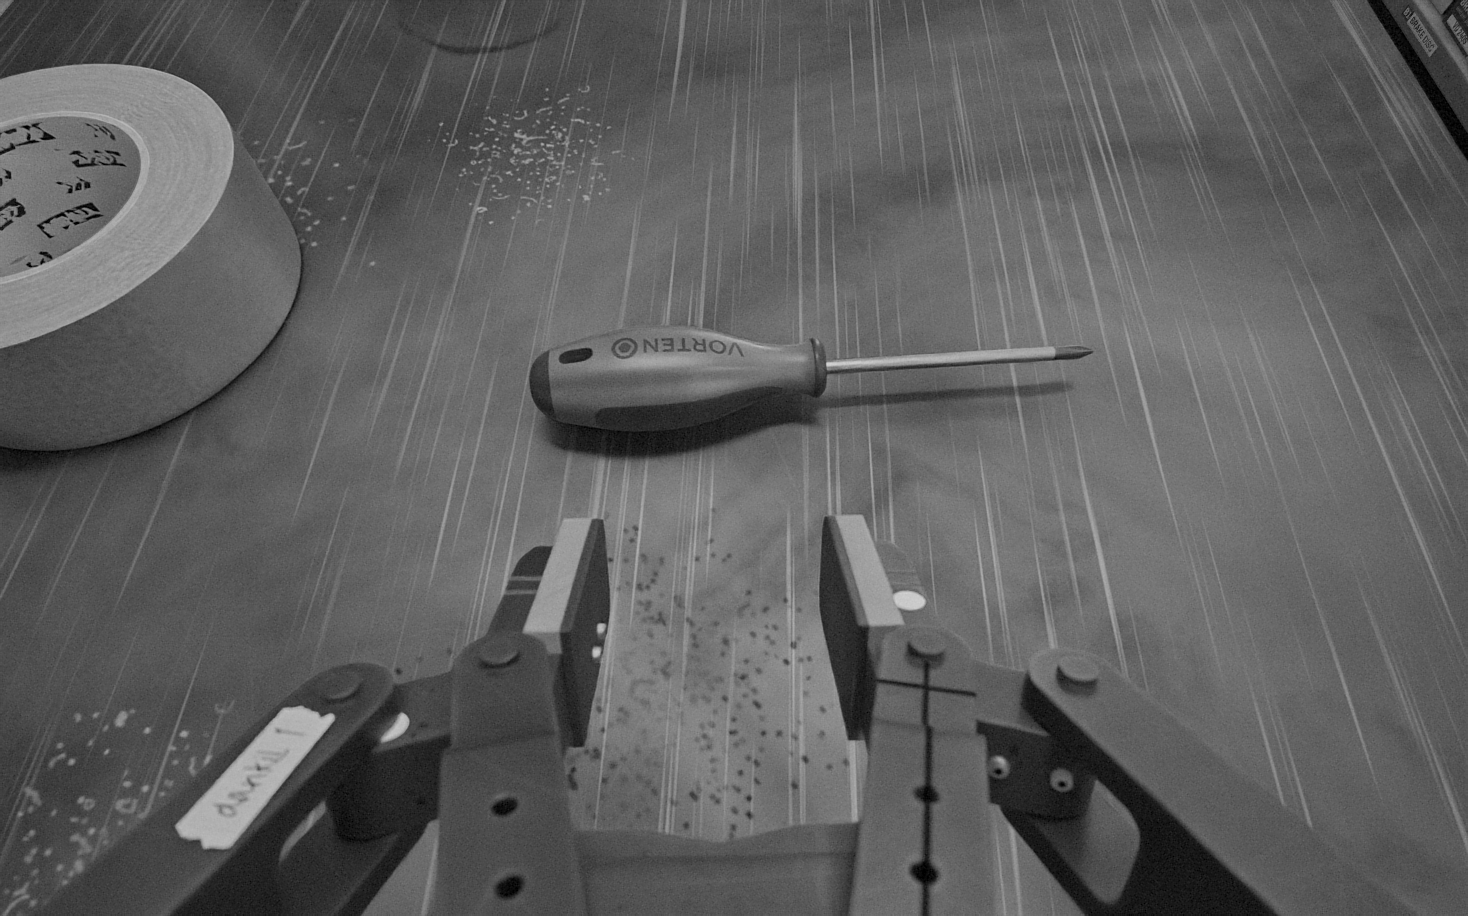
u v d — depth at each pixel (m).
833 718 0.218
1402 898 0.200
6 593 0.227
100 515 0.240
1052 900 0.197
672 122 0.336
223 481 0.247
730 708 0.218
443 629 0.226
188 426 0.257
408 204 0.308
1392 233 0.317
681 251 0.300
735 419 0.264
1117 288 0.297
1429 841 0.206
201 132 0.253
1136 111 0.349
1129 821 0.207
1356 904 0.070
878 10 0.380
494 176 0.317
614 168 0.321
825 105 0.344
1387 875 0.202
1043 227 0.312
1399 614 0.237
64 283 0.221
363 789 0.094
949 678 0.098
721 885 0.072
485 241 0.300
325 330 0.277
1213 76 0.364
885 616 0.112
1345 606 0.238
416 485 0.249
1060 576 0.240
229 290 0.249
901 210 0.314
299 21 0.365
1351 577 0.243
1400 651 0.232
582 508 0.246
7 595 0.227
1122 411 0.270
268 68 0.347
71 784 0.203
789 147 0.330
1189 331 0.288
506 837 0.070
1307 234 0.315
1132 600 0.237
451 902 0.064
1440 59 1.683
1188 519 0.251
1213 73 0.365
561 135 0.330
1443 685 0.227
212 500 0.244
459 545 0.239
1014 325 0.287
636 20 0.371
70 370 0.224
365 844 0.097
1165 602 0.237
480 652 0.099
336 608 0.228
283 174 0.315
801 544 0.243
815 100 0.346
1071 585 0.239
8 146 0.258
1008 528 0.247
